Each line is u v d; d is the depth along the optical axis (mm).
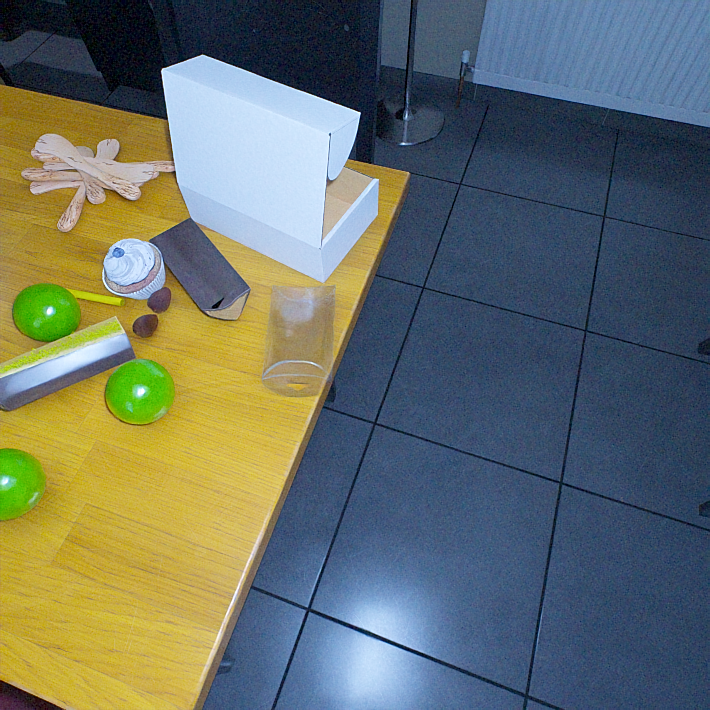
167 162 740
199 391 578
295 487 1282
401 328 1503
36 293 566
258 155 557
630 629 1116
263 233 633
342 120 519
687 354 1442
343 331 614
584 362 1437
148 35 1784
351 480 1288
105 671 448
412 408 1379
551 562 1185
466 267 1608
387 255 1638
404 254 1638
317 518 1244
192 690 440
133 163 734
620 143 1871
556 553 1195
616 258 1613
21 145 788
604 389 1395
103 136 795
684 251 1621
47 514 515
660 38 1548
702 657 1088
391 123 1921
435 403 1385
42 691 442
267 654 1107
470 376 1422
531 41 1673
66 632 463
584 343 1468
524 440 1329
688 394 1383
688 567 1174
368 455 1318
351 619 1136
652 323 1494
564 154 1848
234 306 604
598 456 1305
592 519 1230
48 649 457
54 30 2308
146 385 513
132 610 471
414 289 1571
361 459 1315
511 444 1325
